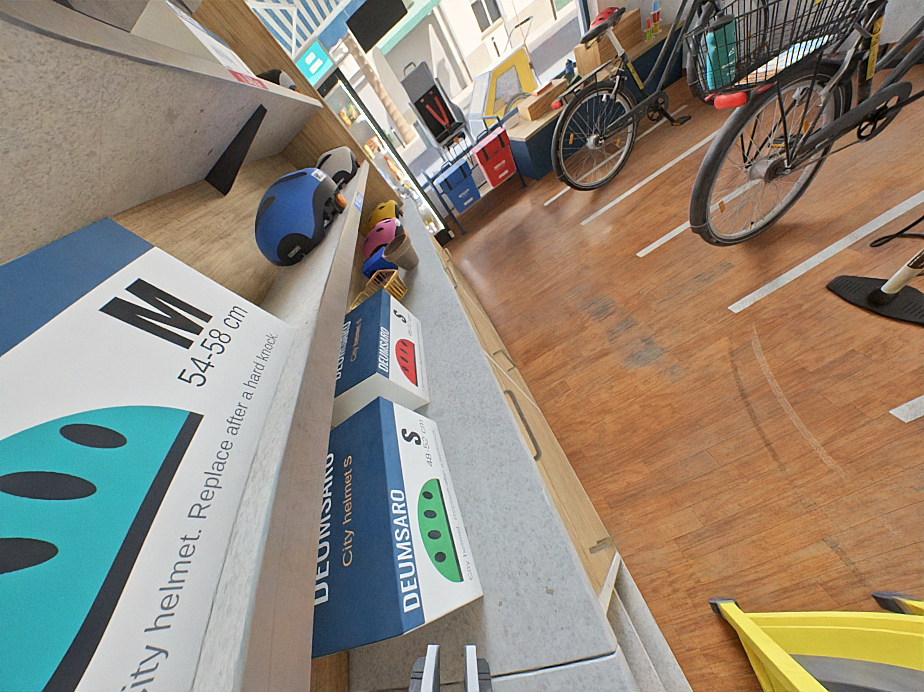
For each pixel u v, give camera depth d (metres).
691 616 0.633
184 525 0.116
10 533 0.073
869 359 0.674
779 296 0.897
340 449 0.338
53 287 0.113
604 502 0.895
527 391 1.116
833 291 0.799
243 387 0.181
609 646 0.202
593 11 2.043
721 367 0.901
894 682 0.330
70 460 0.093
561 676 0.206
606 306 1.309
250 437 0.167
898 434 0.575
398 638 0.296
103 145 0.245
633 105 1.519
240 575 0.109
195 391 0.152
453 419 0.434
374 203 1.350
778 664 0.320
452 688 0.241
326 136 1.097
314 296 0.297
